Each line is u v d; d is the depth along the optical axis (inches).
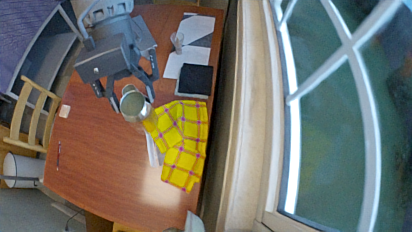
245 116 16.98
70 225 33.49
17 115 20.00
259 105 17.40
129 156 23.17
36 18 31.27
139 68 11.25
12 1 16.54
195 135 23.86
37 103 25.58
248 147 16.03
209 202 33.16
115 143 23.66
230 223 13.76
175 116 22.75
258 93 17.83
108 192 21.33
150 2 75.55
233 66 30.01
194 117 25.03
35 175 34.56
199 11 32.82
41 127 52.89
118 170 22.45
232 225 13.69
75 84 26.73
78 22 4.85
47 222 27.37
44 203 36.70
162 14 32.40
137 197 21.40
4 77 24.96
